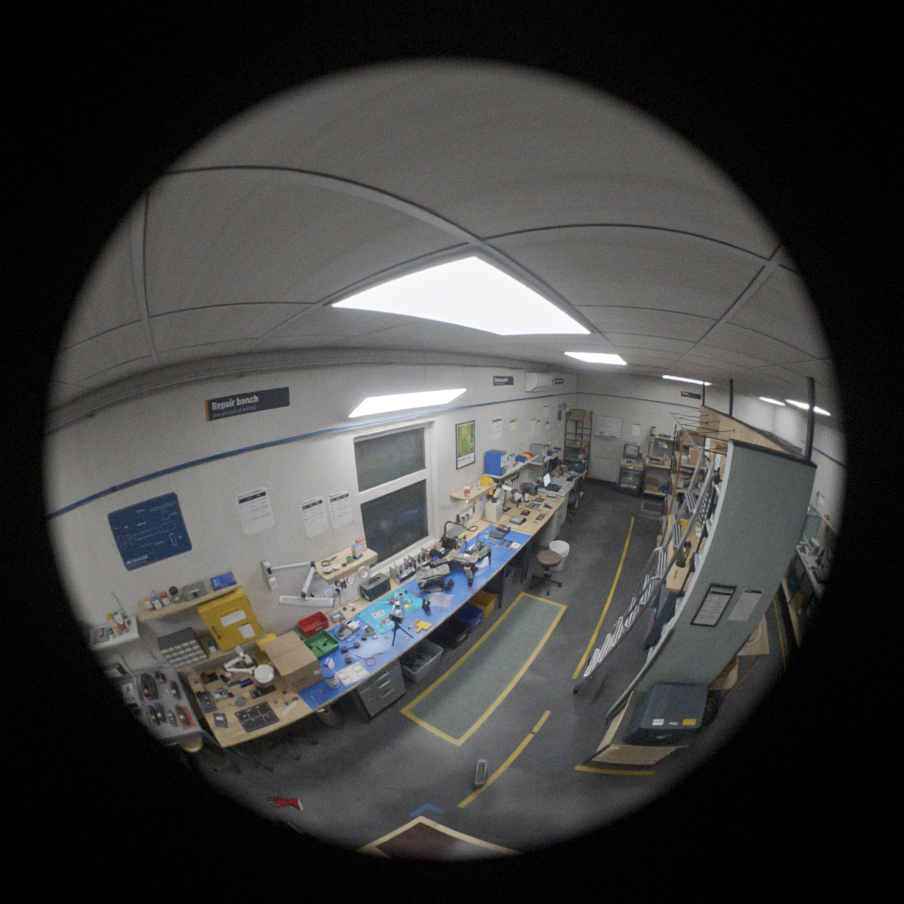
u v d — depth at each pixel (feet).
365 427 7.941
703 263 0.929
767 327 1.155
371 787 3.326
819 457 4.074
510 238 1.416
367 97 0.226
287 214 0.888
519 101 0.251
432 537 11.372
